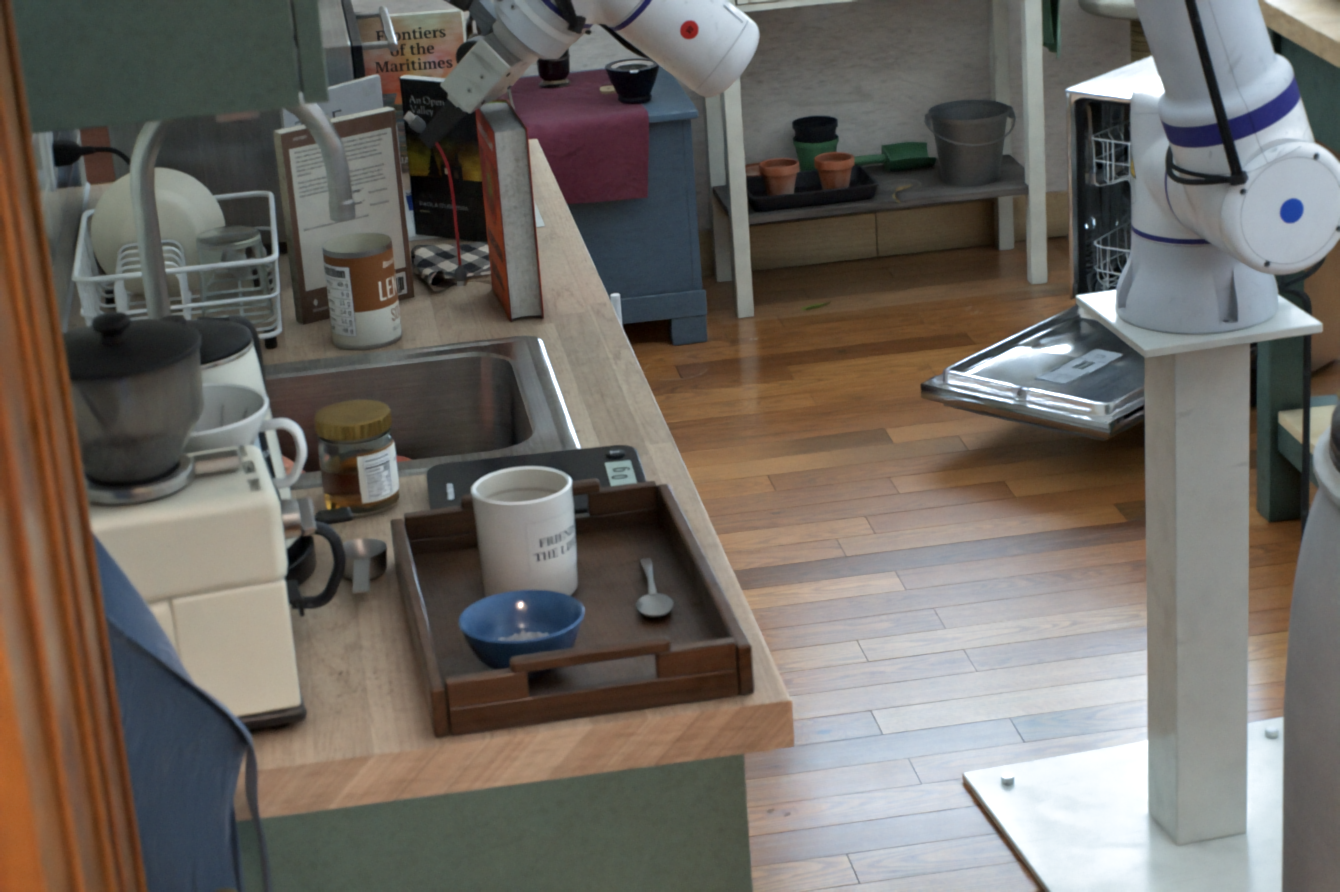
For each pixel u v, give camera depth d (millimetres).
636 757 2146
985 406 4985
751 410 5397
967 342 5687
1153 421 3547
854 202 5909
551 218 3460
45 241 1541
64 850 1060
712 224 6141
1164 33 3129
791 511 4901
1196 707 3620
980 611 4453
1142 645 4295
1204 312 3384
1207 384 3468
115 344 2071
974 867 3694
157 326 2114
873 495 4945
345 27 3402
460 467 2619
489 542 2309
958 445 5146
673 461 2646
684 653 2141
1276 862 3627
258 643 2124
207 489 2103
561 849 2163
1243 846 3672
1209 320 3386
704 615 2287
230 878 1948
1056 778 3883
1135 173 3405
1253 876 3598
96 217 3125
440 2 5945
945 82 6178
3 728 920
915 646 4346
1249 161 3153
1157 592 3621
